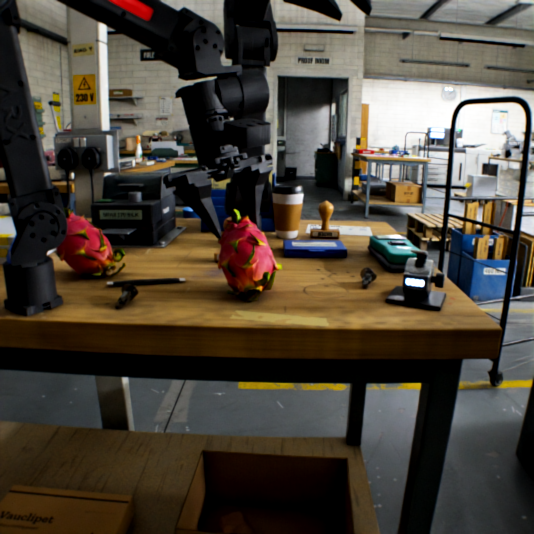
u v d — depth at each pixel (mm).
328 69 7566
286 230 957
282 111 11632
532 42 6689
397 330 521
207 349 528
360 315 559
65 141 1113
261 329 521
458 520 1275
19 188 497
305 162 11985
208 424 1749
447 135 11010
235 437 1325
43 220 508
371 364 569
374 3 8633
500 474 1463
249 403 1903
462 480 1444
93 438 1283
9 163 485
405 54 11221
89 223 698
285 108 11564
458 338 524
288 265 769
